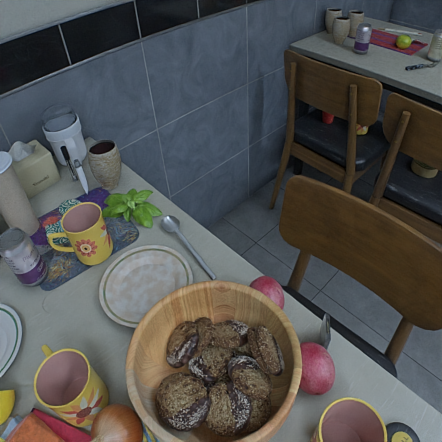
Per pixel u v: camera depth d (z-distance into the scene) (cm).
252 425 46.3
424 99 128.9
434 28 199.5
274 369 48.1
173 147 140.0
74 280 71.6
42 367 48.6
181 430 45.3
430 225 125.0
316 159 157.0
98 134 113.0
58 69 93.2
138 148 127.9
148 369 53.3
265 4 135.6
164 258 72.7
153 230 80.2
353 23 155.8
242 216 188.7
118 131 118.1
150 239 78.4
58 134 90.0
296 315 63.6
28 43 84.3
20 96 89.3
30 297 69.1
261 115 170.3
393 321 141.5
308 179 79.6
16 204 73.9
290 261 166.6
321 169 157.8
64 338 62.5
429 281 67.3
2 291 70.4
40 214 86.3
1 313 64.9
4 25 79.1
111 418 45.5
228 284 55.8
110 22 96.9
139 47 107.7
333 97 130.6
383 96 249.6
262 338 49.0
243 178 185.6
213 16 121.1
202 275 71.0
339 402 43.6
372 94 118.8
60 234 68.8
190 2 111.9
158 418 48.4
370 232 74.9
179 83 126.3
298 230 88.1
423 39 160.4
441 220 121.9
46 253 76.8
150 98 120.7
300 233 88.2
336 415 47.3
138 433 46.2
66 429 50.4
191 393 47.4
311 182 79.0
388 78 131.1
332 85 127.2
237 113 157.2
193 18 116.0
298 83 141.2
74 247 70.1
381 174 126.4
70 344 61.7
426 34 165.6
